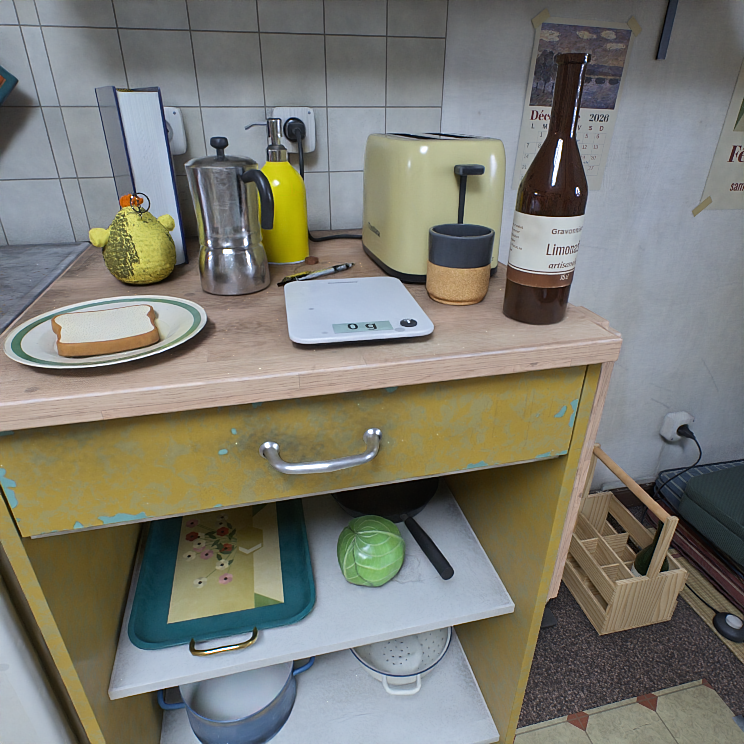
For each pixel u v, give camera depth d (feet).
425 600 2.769
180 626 2.618
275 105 2.939
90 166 2.865
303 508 3.397
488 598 2.781
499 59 3.126
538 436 2.014
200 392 1.522
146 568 2.858
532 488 2.429
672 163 3.703
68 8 2.543
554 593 2.691
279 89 2.908
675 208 3.876
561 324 1.912
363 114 3.066
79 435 1.572
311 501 3.457
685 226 3.968
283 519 3.293
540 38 3.120
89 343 1.589
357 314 1.836
